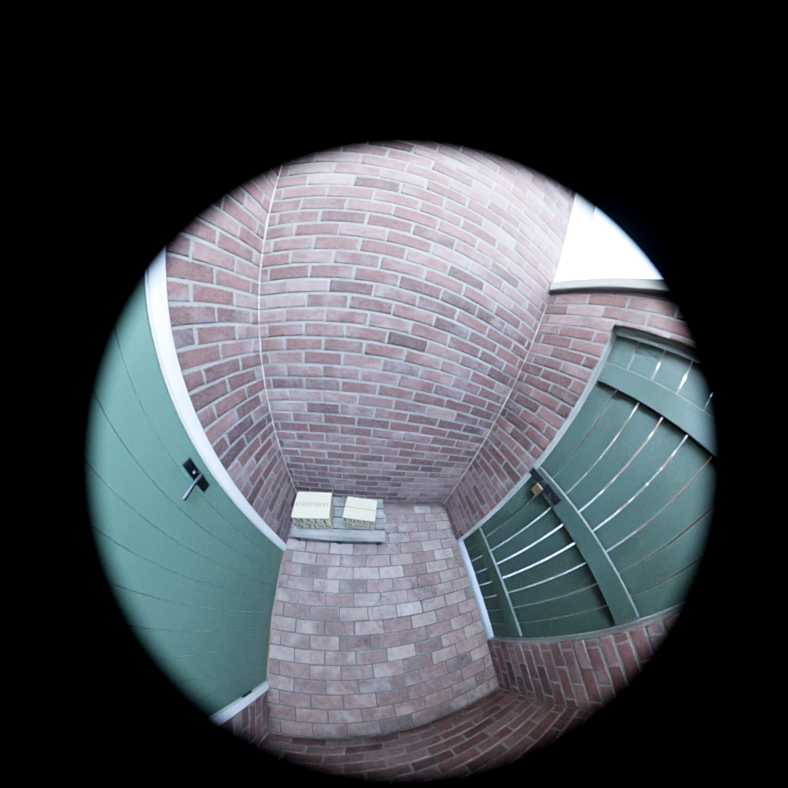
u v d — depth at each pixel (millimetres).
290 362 625
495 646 613
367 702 322
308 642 549
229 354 344
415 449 1167
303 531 1055
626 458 270
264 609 541
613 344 231
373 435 1033
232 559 424
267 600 602
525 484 840
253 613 438
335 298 469
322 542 1145
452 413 997
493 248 303
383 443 1089
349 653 569
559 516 565
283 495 1044
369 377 775
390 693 391
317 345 605
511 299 494
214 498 378
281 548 935
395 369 765
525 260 310
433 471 1367
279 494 982
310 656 480
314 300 451
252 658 263
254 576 553
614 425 318
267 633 471
